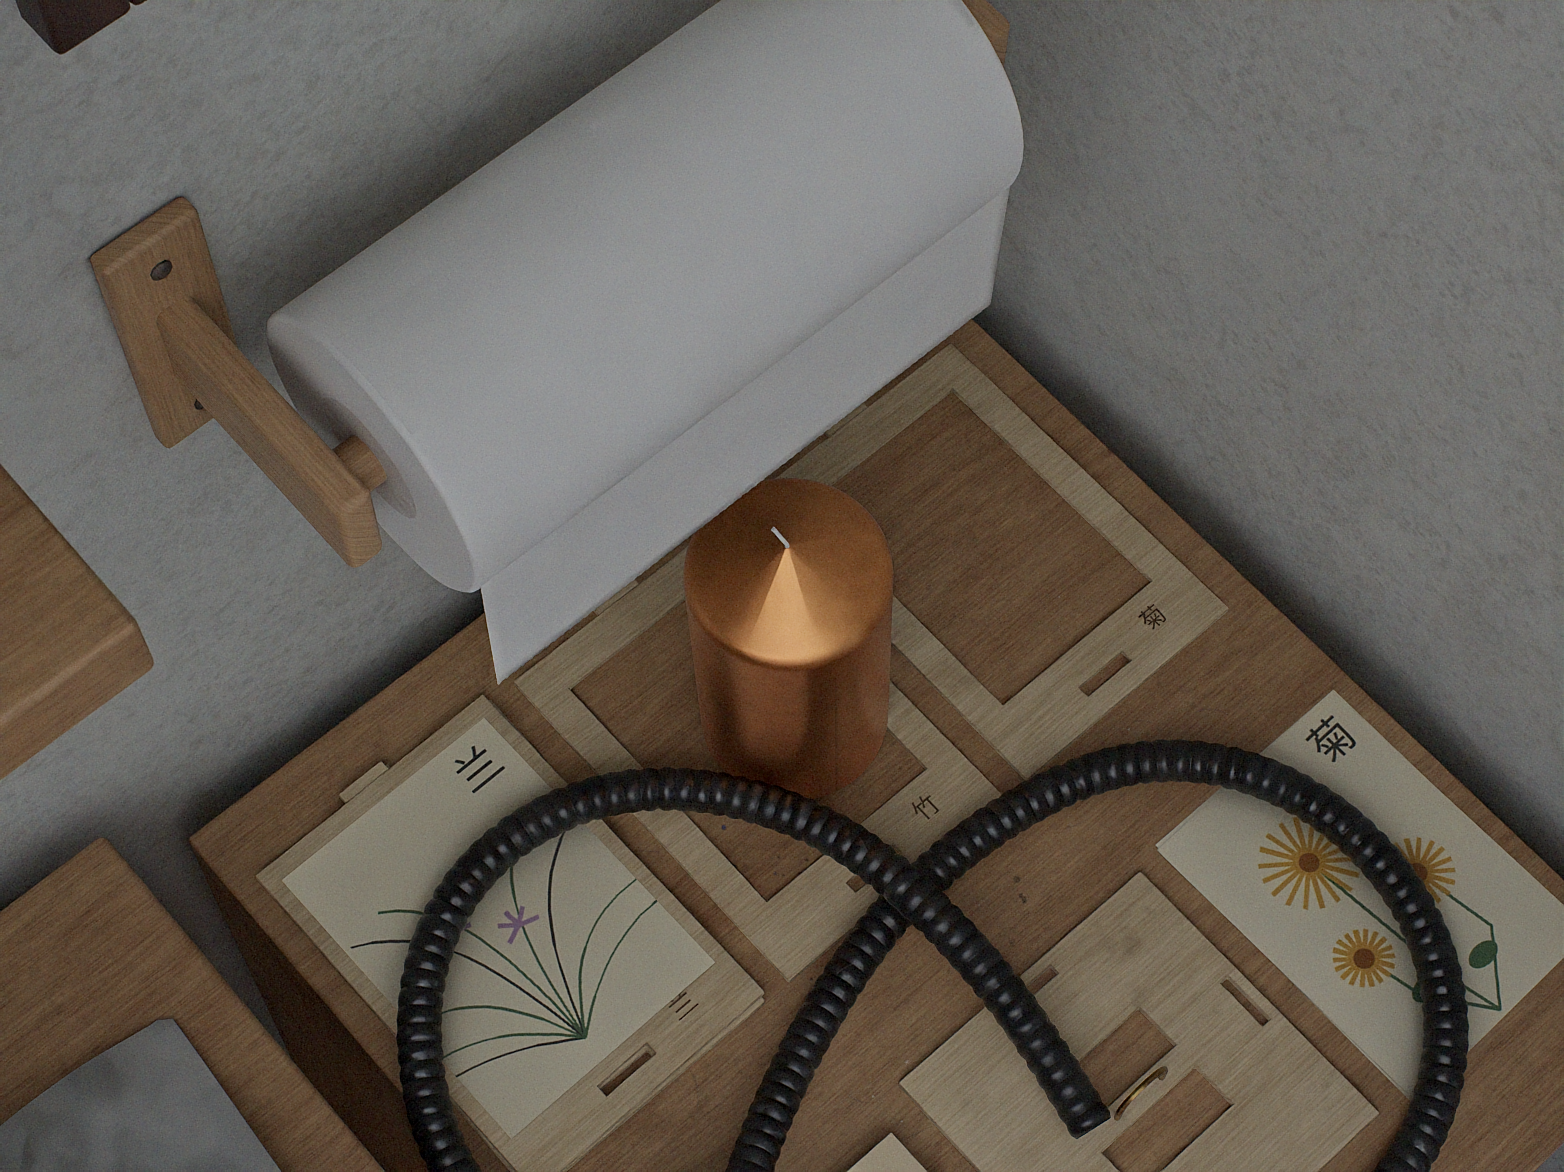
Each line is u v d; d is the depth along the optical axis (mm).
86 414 821
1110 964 1013
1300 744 1055
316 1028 1091
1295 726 1058
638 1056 995
